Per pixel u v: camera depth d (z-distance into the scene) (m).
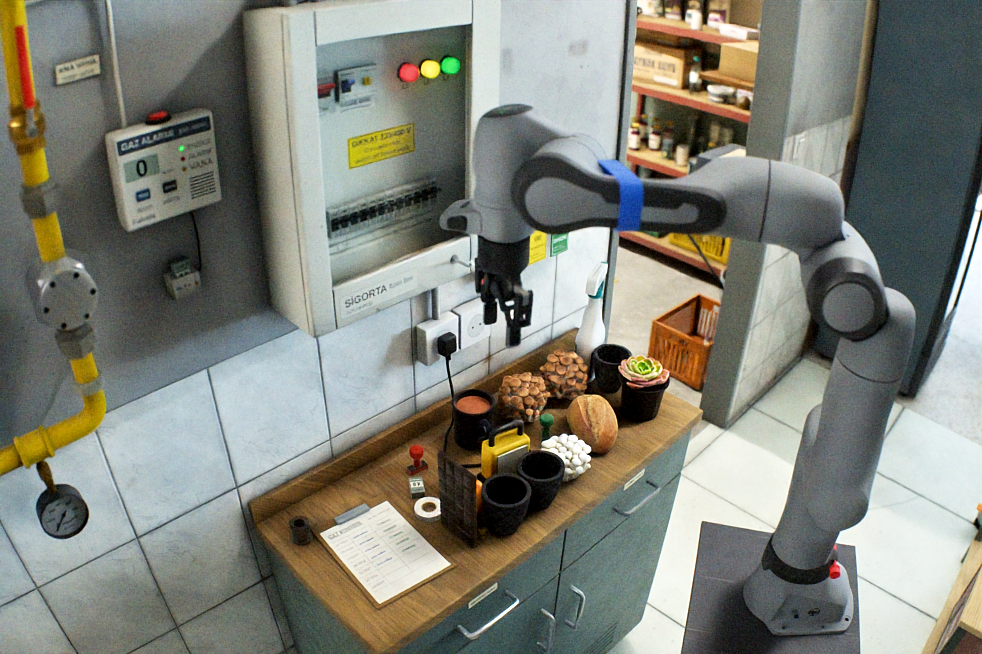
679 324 3.475
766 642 1.139
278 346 1.212
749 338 2.798
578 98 1.504
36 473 0.953
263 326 1.175
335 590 1.183
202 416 1.151
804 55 2.246
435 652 1.227
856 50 2.614
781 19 2.132
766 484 2.685
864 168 2.918
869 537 2.405
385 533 1.296
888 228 2.931
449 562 1.241
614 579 1.702
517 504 1.242
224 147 0.997
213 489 1.223
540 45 1.361
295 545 1.267
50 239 0.773
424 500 1.360
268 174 1.018
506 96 1.355
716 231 0.868
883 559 2.305
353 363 1.352
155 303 1.014
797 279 2.985
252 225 1.085
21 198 0.730
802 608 1.142
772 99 2.282
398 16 0.956
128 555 1.133
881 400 0.919
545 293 1.692
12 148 0.766
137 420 1.060
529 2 1.293
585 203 0.855
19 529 0.956
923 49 2.484
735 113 3.519
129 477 1.084
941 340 3.158
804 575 1.109
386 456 1.485
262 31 0.896
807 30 2.198
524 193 0.864
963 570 2.056
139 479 1.100
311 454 1.365
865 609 2.121
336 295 1.086
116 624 1.159
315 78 0.909
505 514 1.250
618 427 1.572
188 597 1.268
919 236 2.825
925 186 2.720
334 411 1.365
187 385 1.107
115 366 1.000
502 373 1.664
